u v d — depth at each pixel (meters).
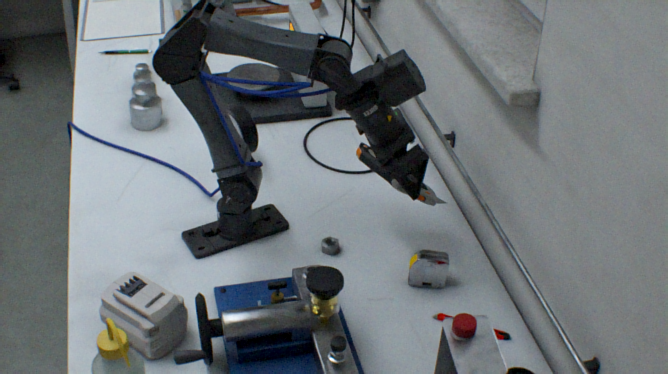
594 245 1.103
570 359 1.205
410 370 1.259
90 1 2.341
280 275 1.427
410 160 1.325
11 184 3.118
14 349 2.433
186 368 1.249
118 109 1.857
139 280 1.276
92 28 2.193
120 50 2.073
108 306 1.260
